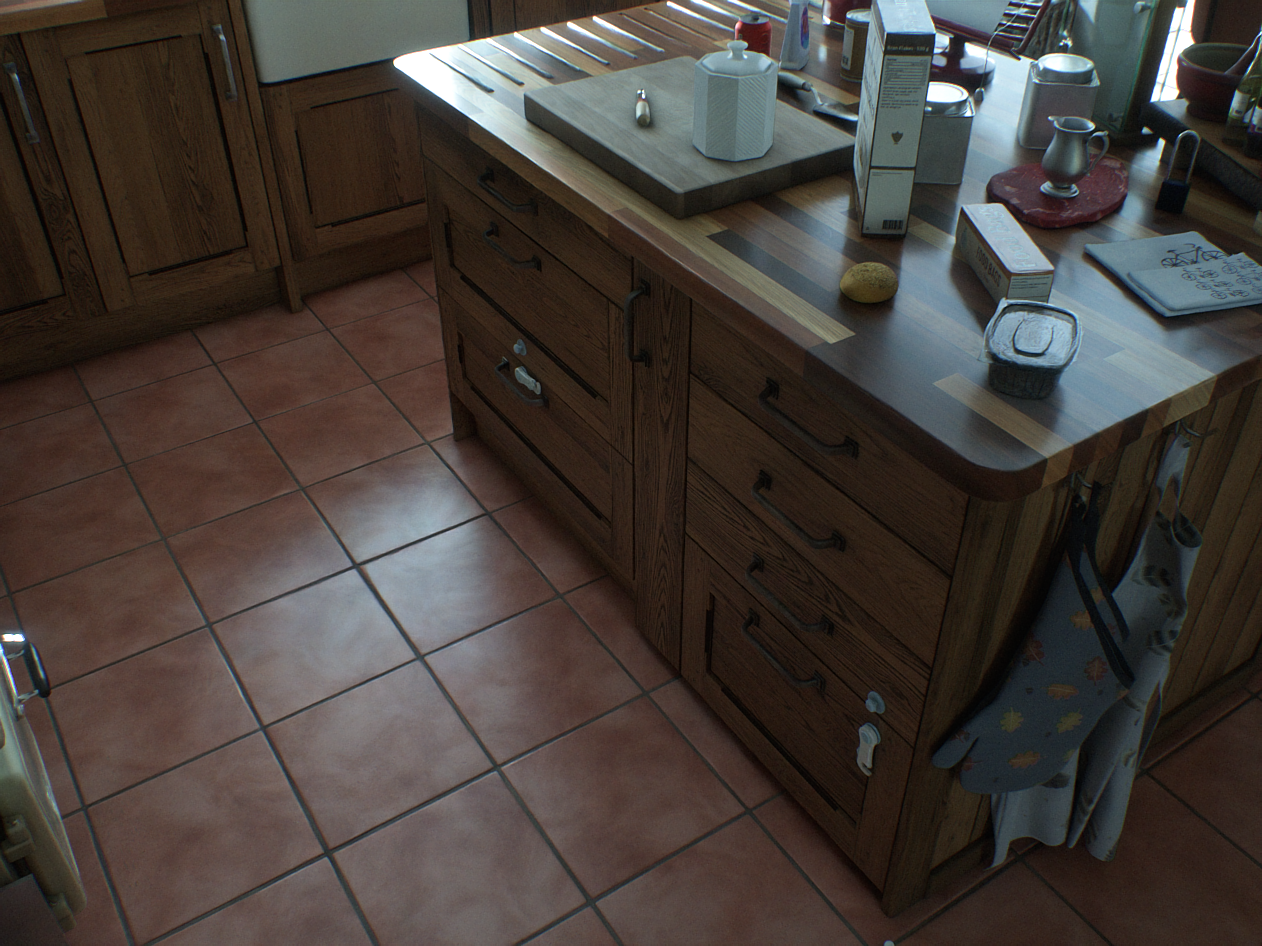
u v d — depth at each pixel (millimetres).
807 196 1811
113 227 2937
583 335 2084
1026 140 1942
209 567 2506
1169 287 1555
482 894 1896
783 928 1847
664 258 1678
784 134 1887
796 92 2154
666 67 2131
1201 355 1453
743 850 1957
